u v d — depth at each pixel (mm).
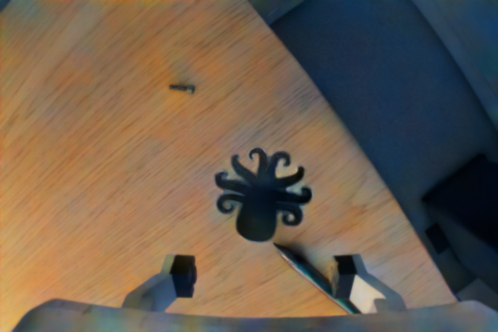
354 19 903
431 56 885
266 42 223
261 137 233
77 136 253
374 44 906
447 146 917
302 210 236
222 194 242
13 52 251
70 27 240
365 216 230
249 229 243
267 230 241
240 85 229
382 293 126
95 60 241
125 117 244
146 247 258
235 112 233
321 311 246
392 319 104
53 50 245
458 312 101
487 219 626
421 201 952
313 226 237
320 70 941
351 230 233
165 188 248
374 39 904
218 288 255
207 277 254
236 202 241
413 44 888
